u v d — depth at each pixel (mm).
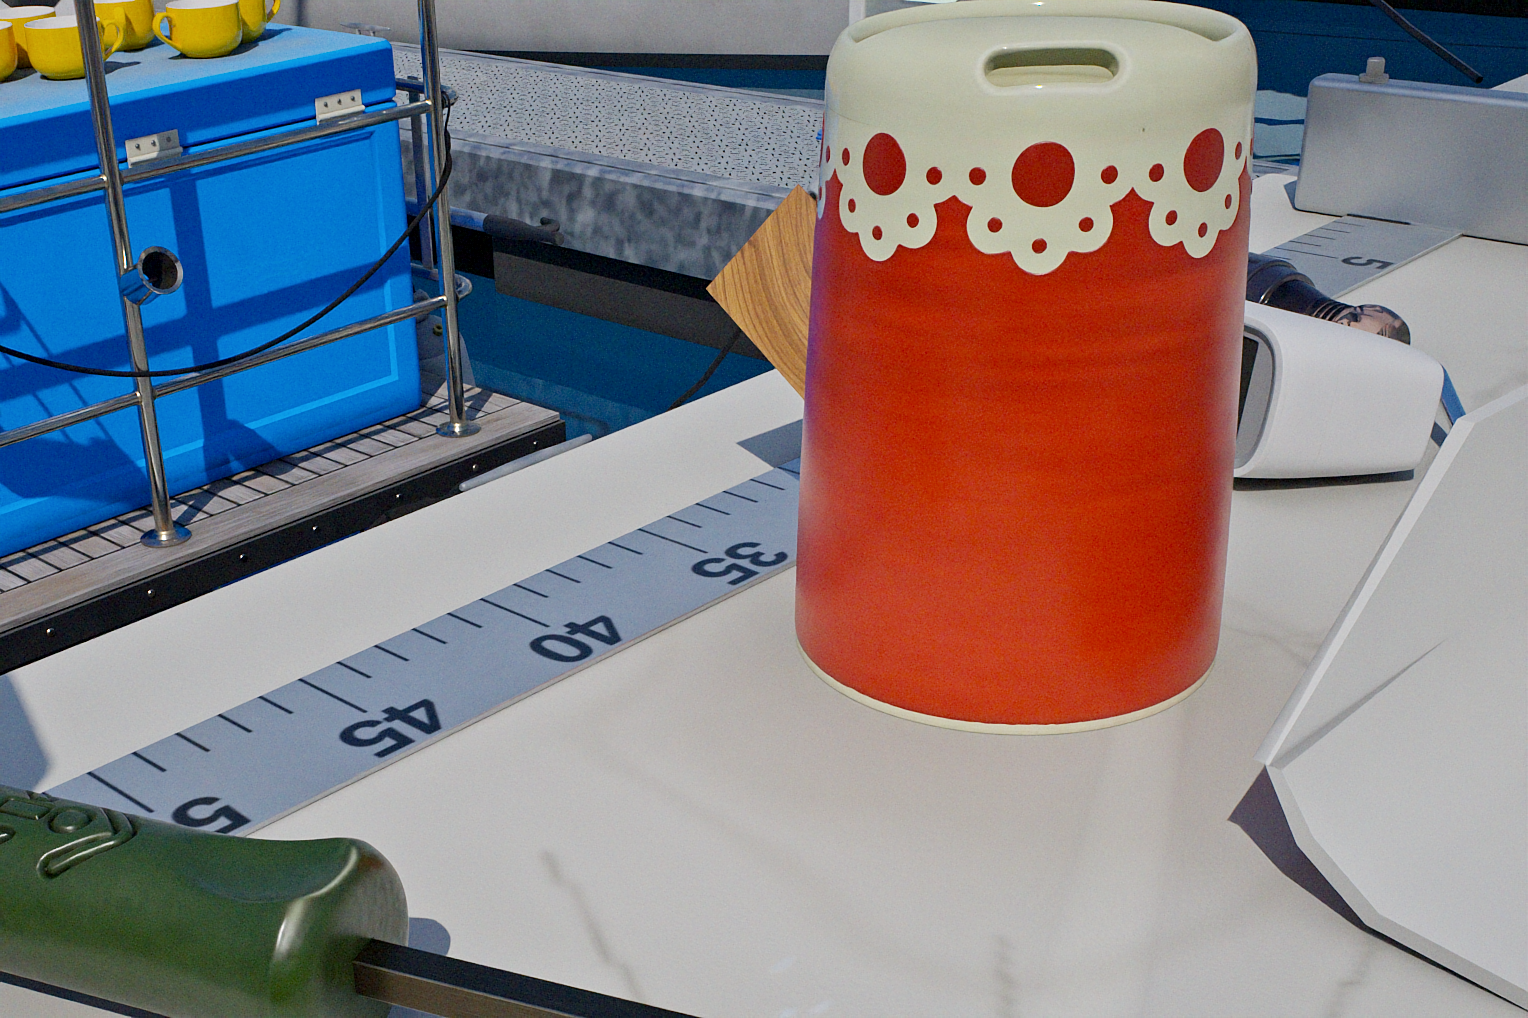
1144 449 344
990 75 384
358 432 3105
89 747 380
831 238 354
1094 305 331
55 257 2641
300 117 2841
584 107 5270
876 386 352
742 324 441
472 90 5560
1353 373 445
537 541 458
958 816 342
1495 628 339
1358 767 315
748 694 386
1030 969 302
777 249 438
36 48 2705
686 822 345
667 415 530
